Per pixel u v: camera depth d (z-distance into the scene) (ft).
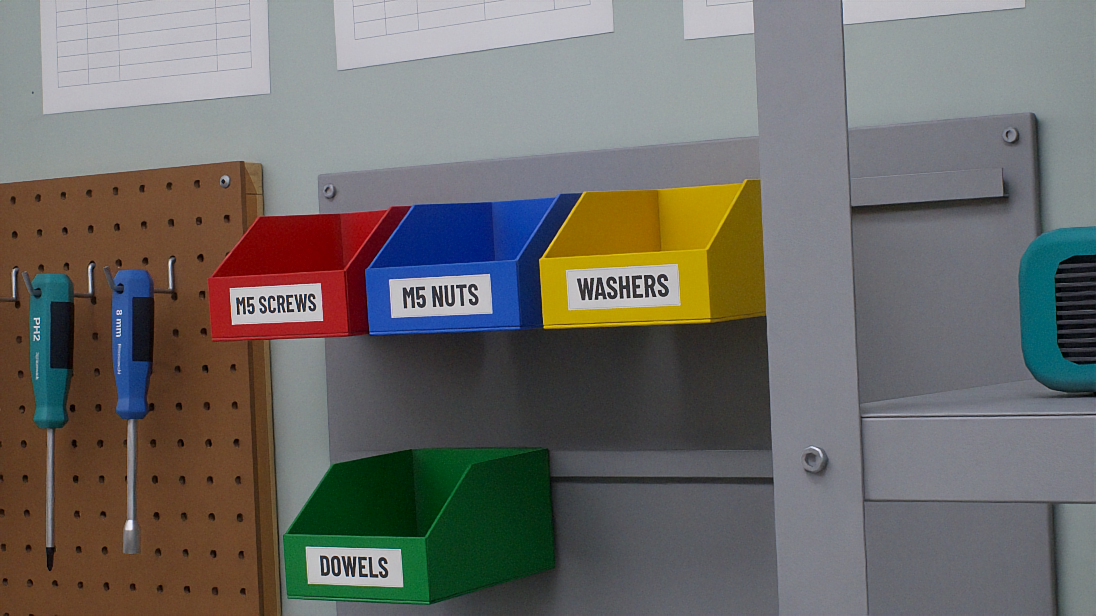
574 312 3.970
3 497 5.347
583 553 4.528
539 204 4.514
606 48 4.510
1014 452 2.550
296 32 4.939
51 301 5.012
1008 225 4.025
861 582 2.648
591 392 4.509
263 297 4.351
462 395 4.680
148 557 5.099
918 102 4.148
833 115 2.654
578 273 3.960
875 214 4.165
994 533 4.052
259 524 4.936
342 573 4.263
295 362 4.962
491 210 4.574
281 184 4.972
